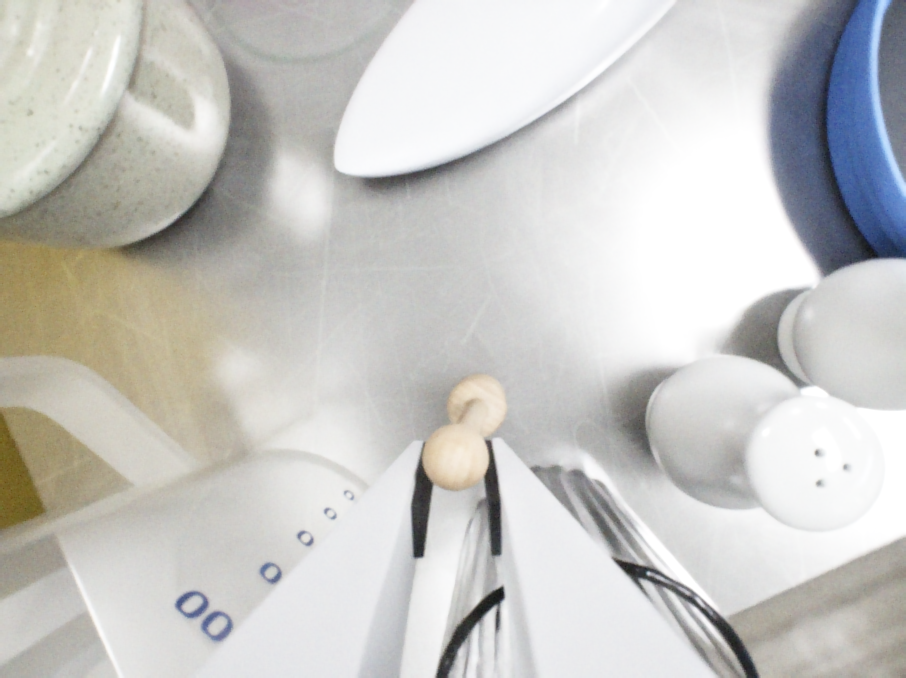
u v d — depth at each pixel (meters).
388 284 0.204
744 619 1.022
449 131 0.179
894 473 0.192
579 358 0.199
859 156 0.172
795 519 0.120
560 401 0.200
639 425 0.198
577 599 0.057
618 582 0.060
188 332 0.209
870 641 1.008
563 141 0.201
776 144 0.196
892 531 0.191
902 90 0.190
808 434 0.118
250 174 0.208
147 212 0.170
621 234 0.199
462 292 0.202
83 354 0.212
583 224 0.200
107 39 0.124
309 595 0.059
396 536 0.074
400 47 0.179
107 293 0.211
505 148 0.202
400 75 0.179
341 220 0.206
